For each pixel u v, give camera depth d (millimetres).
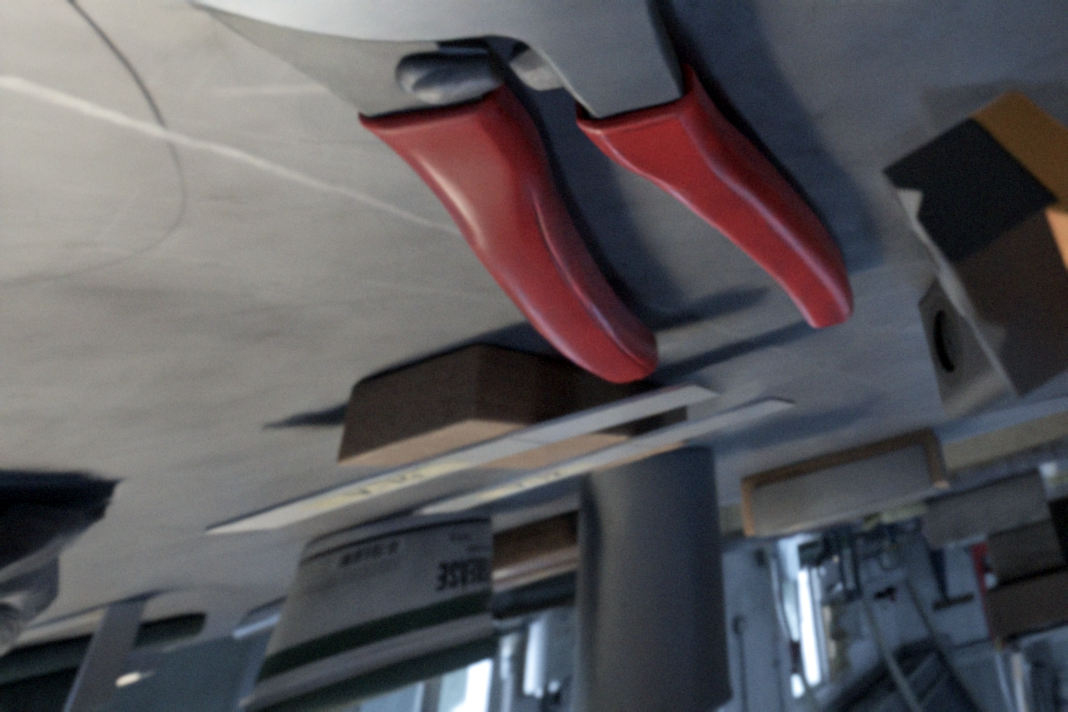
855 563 1872
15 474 213
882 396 440
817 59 135
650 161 120
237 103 110
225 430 226
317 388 215
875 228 211
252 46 102
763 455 532
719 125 125
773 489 597
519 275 143
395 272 167
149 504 268
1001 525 1656
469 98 109
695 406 350
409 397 210
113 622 388
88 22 93
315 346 190
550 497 471
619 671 369
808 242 172
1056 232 53
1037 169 56
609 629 380
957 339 236
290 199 134
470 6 85
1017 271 54
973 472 1551
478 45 101
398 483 233
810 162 168
